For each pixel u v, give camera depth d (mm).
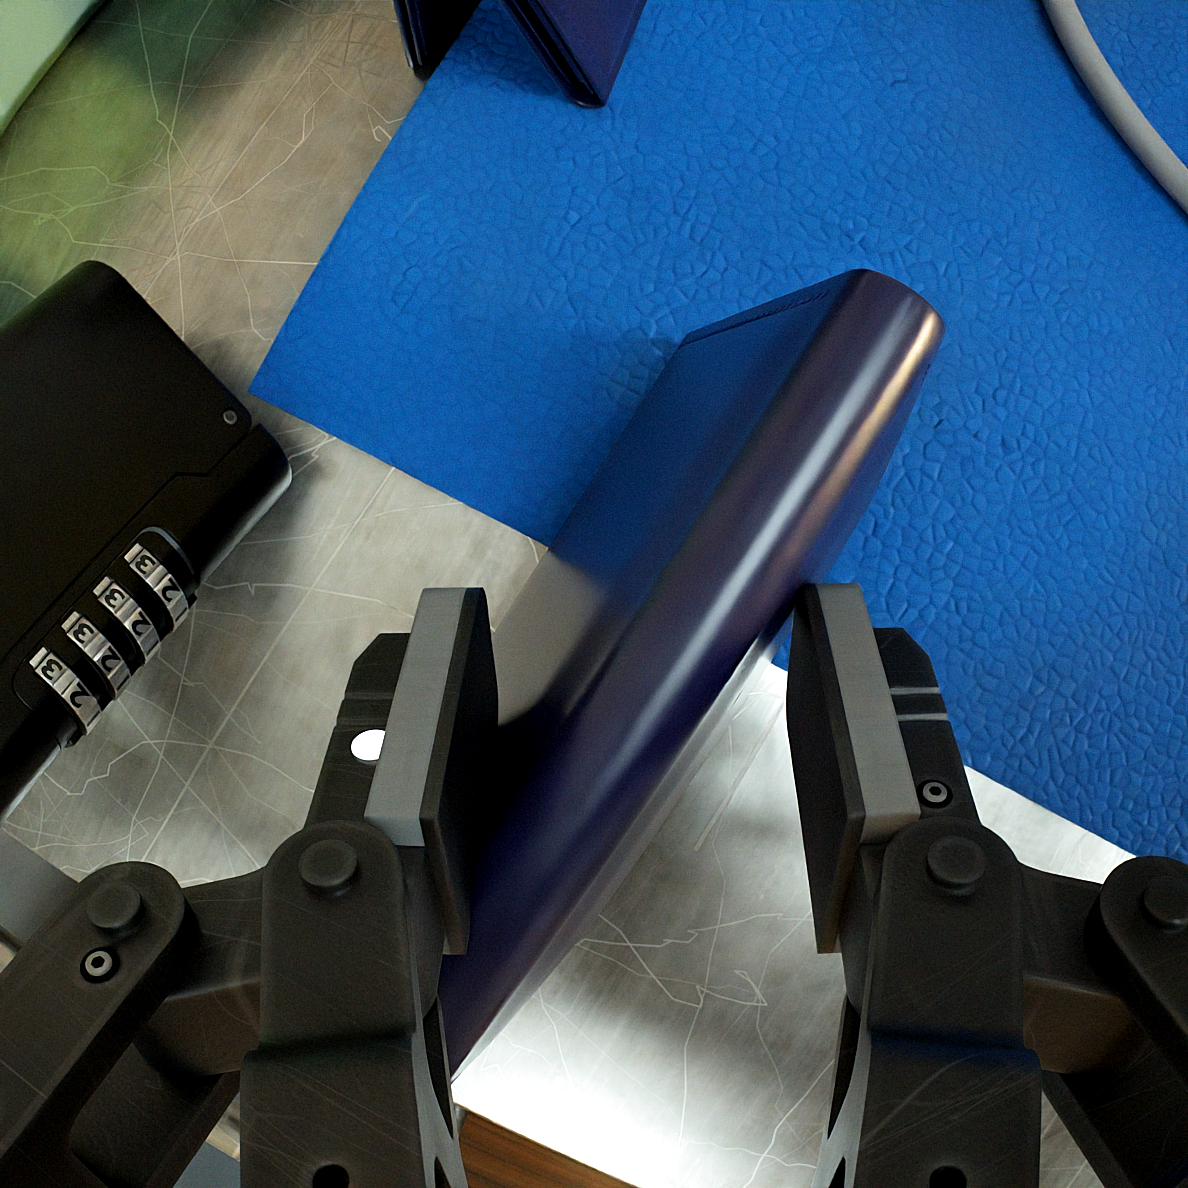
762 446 104
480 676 117
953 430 185
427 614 114
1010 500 184
